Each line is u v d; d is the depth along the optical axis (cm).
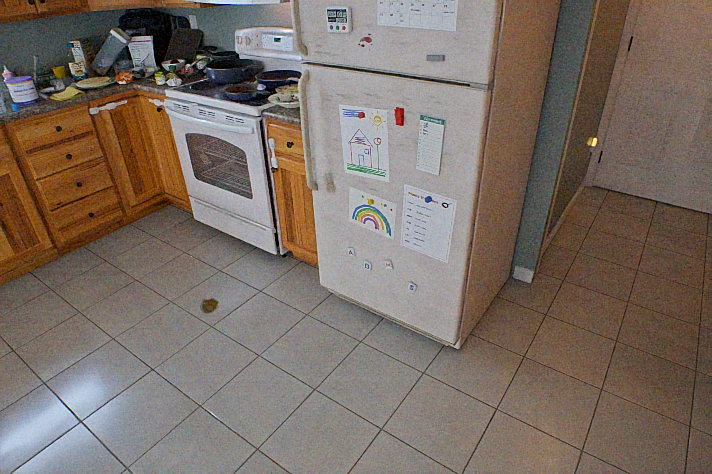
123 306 234.9
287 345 210.1
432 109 148.1
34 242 252.0
